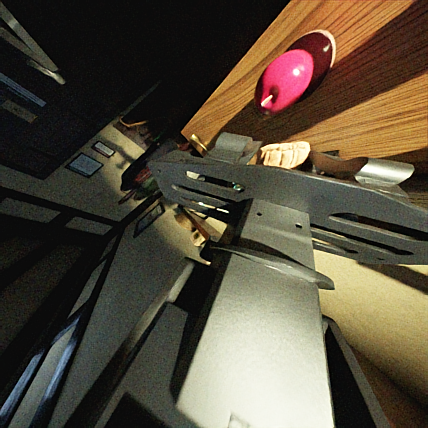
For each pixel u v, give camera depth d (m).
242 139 0.065
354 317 0.200
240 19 0.590
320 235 0.059
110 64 1.045
